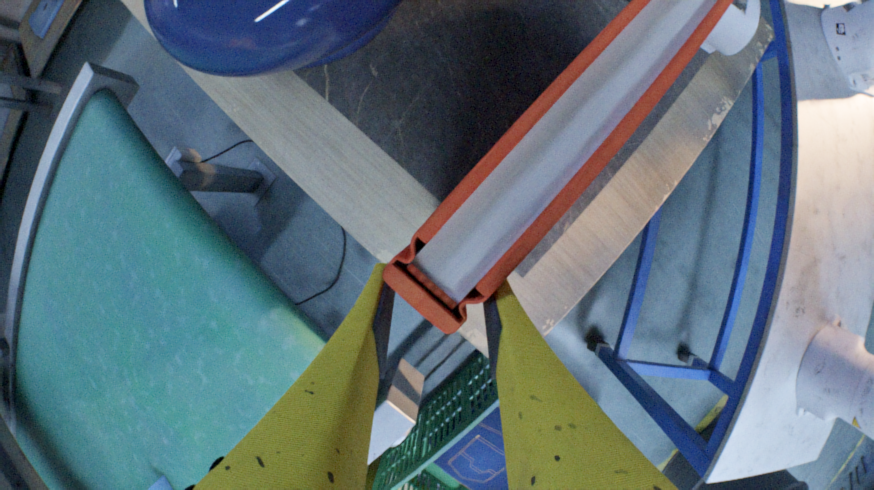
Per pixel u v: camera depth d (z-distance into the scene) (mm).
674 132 372
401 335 1184
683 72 362
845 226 400
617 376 918
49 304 432
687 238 1118
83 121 394
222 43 220
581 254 391
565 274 394
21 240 404
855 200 393
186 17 201
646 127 373
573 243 390
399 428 401
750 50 352
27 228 400
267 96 384
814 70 373
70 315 430
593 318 1157
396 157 387
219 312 414
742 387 458
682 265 1128
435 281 86
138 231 408
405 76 377
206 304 413
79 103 380
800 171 397
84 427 458
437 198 390
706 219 1108
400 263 92
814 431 443
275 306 425
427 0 366
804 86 379
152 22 214
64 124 377
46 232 417
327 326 1190
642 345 1162
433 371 1193
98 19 1086
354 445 54
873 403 242
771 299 439
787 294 418
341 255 1163
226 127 1132
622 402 1186
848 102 372
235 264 422
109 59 1110
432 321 84
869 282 406
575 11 361
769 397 437
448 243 85
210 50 225
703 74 362
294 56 249
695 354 1126
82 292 423
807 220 404
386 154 387
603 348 1052
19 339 451
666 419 646
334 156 389
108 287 419
